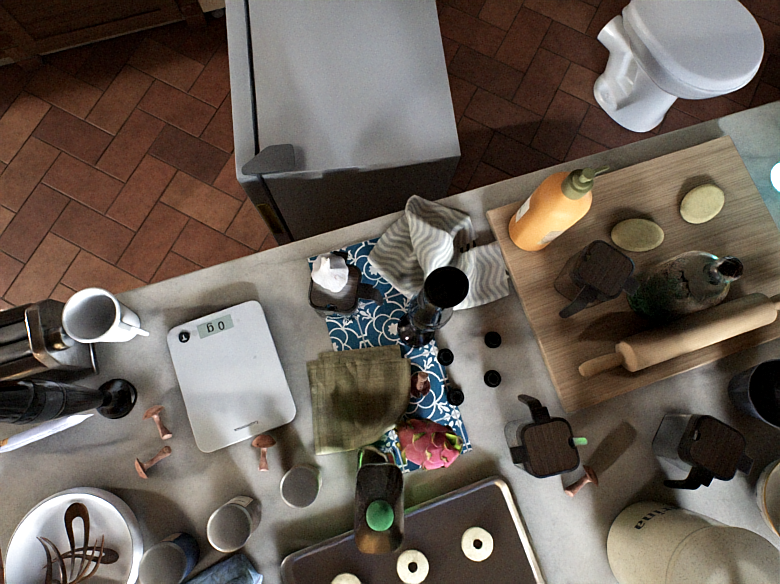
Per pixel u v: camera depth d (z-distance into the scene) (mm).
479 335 863
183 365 824
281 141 982
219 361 827
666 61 1548
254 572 767
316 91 1006
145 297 865
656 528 695
